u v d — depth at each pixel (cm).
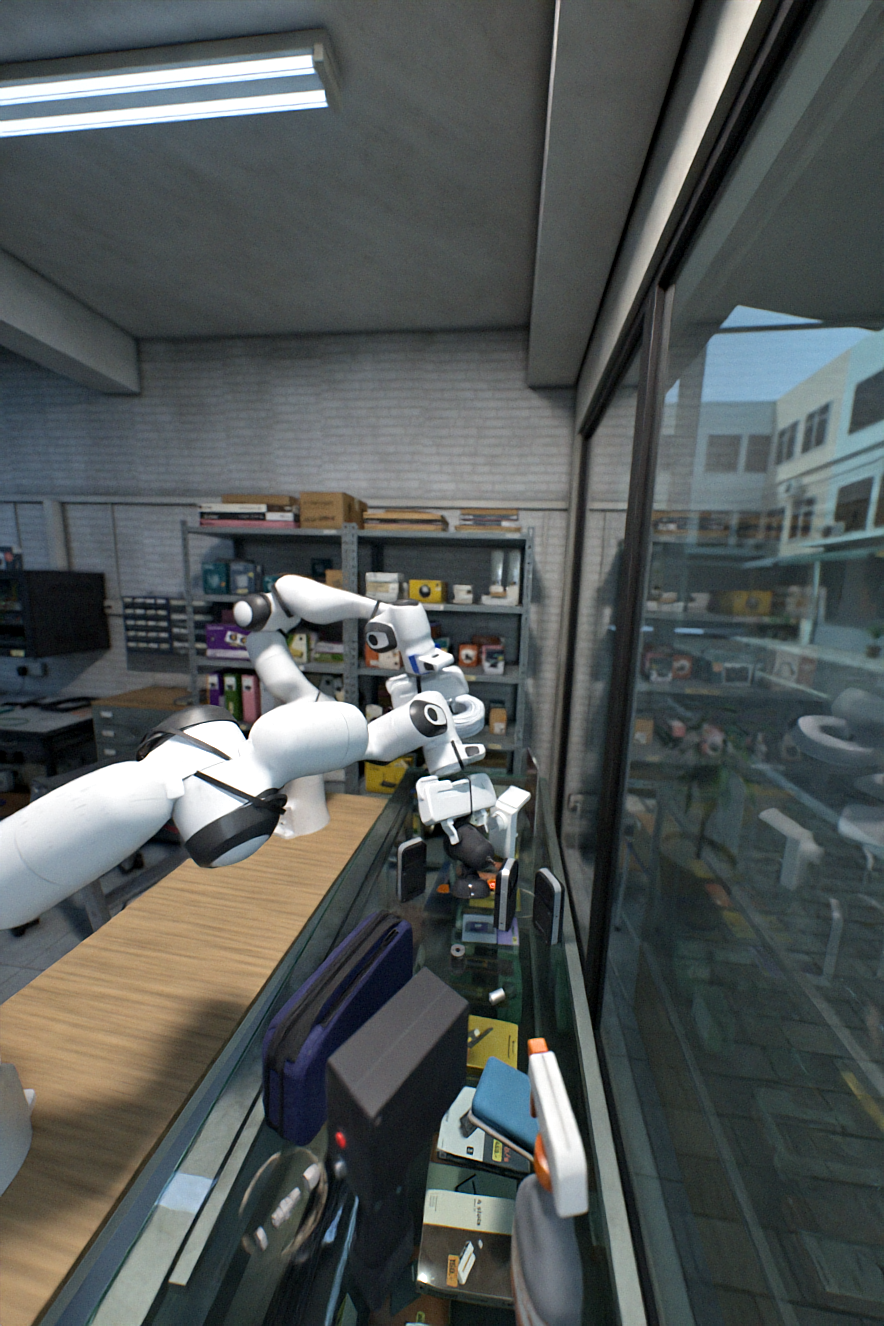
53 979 75.4
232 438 248.2
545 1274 33.8
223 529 210.7
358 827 125.7
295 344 236.2
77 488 264.1
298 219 160.6
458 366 228.2
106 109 121.2
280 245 173.4
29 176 146.9
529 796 103.9
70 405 256.5
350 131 128.7
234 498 231.7
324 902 98.8
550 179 111.1
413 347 229.4
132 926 87.4
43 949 177.9
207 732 54.3
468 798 87.8
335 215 158.3
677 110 87.8
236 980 76.4
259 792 52.8
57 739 232.2
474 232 163.8
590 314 164.7
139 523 262.9
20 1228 46.7
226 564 220.1
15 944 179.9
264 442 246.4
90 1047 64.8
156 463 255.8
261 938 85.6
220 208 157.0
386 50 108.9
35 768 263.7
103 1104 57.9
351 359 234.0
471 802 87.2
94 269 190.6
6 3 102.4
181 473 255.0
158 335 241.0
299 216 159.3
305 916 91.6
